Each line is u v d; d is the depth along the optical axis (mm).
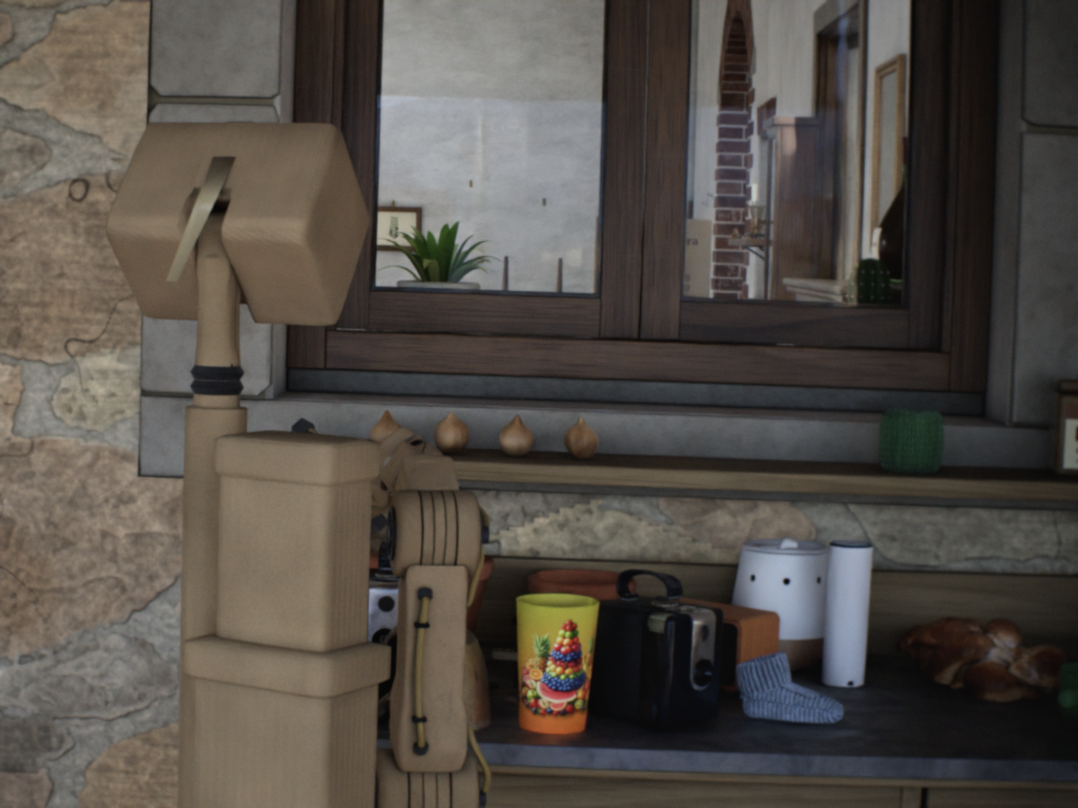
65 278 2627
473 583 1815
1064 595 2461
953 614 2476
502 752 2007
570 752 2001
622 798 2036
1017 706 2200
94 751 2675
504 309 2762
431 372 2751
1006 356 2573
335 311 1777
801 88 7712
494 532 2602
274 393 2660
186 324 2617
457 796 1791
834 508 2564
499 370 2742
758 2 9381
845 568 2279
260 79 2588
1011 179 2567
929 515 2546
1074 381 2392
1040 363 2523
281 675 1582
